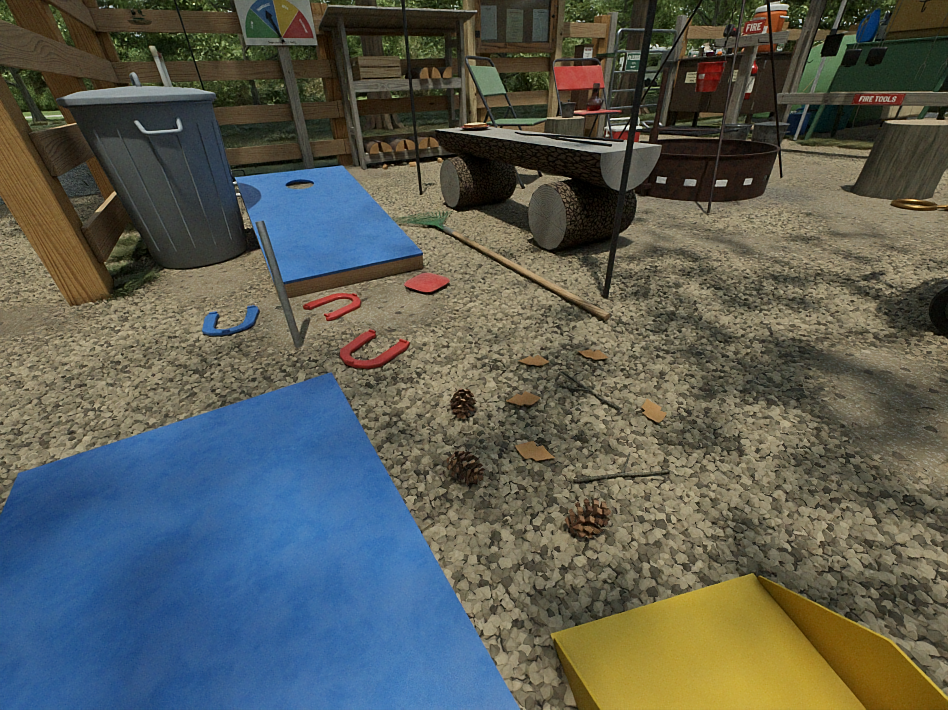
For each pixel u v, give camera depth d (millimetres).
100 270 1665
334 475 769
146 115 1586
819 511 761
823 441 903
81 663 526
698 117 6523
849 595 641
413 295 1604
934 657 570
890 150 2461
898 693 477
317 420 899
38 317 1556
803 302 1448
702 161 2537
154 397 1119
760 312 1405
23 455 957
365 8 3481
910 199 2437
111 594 598
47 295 1740
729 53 5258
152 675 512
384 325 1411
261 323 1458
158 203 1754
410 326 1399
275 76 3782
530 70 4887
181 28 3353
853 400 1009
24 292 1773
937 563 675
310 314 1498
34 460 935
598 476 832
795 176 3210
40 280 1887
